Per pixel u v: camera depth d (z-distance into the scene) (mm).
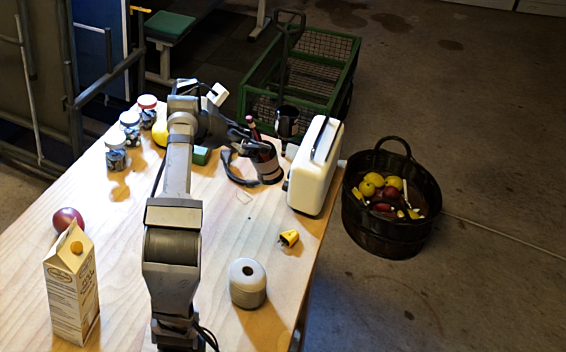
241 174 1435
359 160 2464
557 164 2722
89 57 2569
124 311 1073
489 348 1905
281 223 1275
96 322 1053
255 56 3769
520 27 4121
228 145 1012
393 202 2042
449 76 3476
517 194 2523
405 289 2058
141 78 2527
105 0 2361
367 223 2159
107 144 1417
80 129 2199
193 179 1420
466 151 2789
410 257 2178
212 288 1116
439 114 3091
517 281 2128
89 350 1003
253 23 4285
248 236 1240
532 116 3074
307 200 1258
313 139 1329
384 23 4242
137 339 1020
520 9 4336
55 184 1415
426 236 2156
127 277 1145
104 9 2387
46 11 2017
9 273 1162
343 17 4367
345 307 1987
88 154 1525
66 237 937
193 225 714
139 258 1190
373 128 2978
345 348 1856
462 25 4175
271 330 1032
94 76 2605
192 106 911
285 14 4450
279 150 1524
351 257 2185
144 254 703
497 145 2836
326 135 1343
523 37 3967
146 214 731
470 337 1925
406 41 3946
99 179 1428
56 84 2164
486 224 2355
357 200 2173
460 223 2353
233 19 4367
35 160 2336
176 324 783
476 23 4203
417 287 2068
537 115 3084
